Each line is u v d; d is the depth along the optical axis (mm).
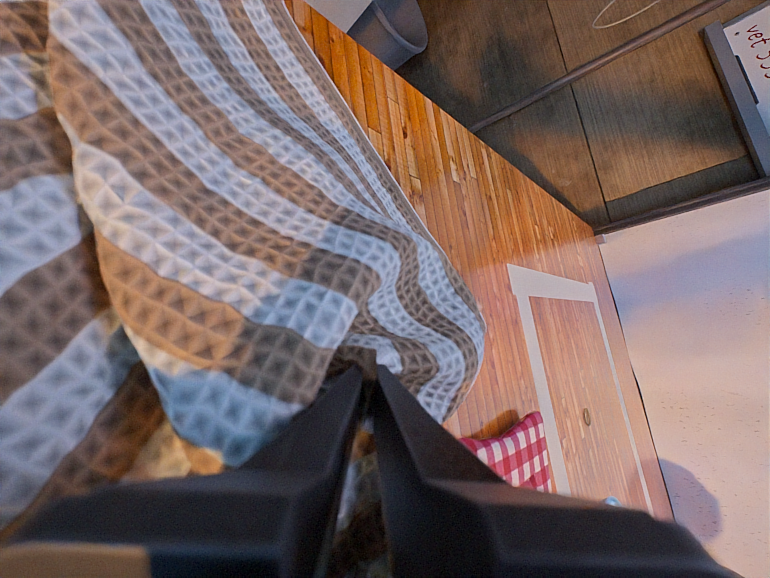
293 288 87
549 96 975
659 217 635
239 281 83
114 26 88
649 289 670
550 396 310
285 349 77
